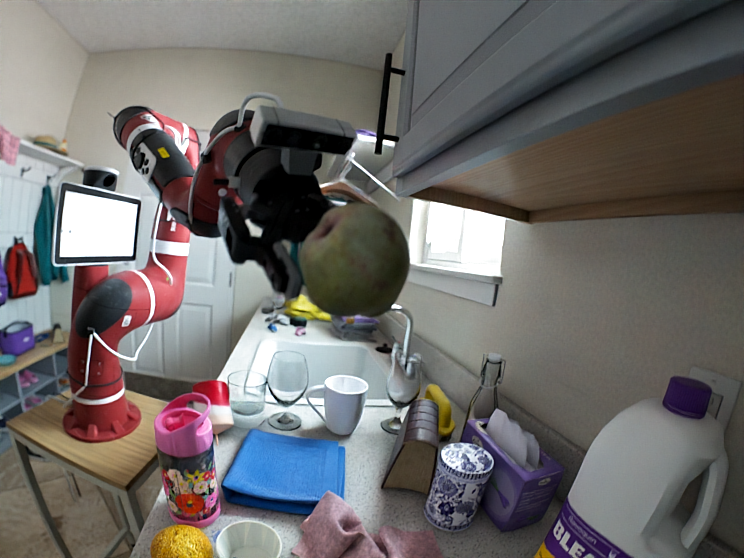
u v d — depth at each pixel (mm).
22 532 528
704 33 58
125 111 498
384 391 895
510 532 310
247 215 238
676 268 268
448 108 285
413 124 408
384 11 1376
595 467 199
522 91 180
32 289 1333
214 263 1941
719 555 103
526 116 196
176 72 1724
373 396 989
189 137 645
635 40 92
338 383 617
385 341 1308
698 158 165
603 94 126
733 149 125
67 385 1608
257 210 236
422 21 370
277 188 262
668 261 281
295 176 264
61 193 396
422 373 958
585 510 190
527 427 481
